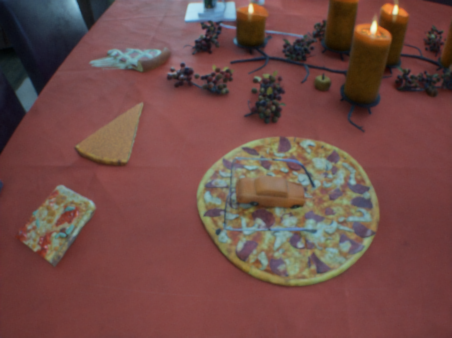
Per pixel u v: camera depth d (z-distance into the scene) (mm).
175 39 983
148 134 682
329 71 817
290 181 545
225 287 458
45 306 426
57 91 811
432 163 615
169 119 713
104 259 487
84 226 528
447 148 645
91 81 836
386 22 753
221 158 620
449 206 539
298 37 984
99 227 527
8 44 2609
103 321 418
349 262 468
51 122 722
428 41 1023
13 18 846
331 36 844
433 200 551
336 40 842
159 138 673
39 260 480
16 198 567
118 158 617
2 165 628
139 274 471
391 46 785
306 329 411
